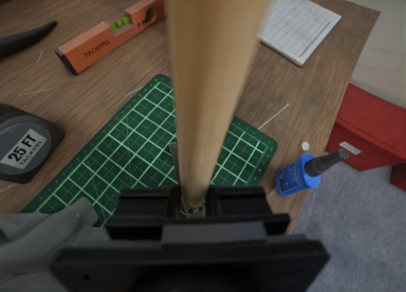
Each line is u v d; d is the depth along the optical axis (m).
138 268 0.061
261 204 0.088
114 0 0.371
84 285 0.067
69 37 0.321
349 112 1.097
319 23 0.389
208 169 0.096
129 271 0.062
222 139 0.074
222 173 0.245
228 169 0.247
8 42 0.282
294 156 0.266
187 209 0.199
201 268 0.062
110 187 0.227
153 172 0.238
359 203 1.203
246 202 0.089
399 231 1.153
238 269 0.064
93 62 0.300
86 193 0.221
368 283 1.027
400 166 1.275
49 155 0.236
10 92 0.269
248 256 0.062
